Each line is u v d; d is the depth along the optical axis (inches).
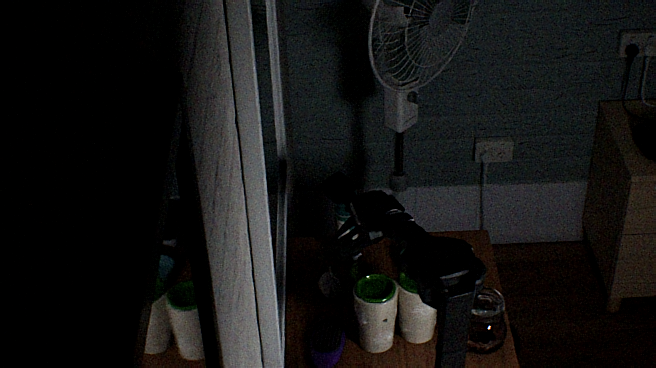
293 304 80.44
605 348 119.21
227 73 46.97
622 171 112.97
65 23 17.83
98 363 18.37
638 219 113.21
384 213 65.20
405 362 75.19
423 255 57.91
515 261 131.79
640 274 118.31
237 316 46.46
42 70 16.28
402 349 76.23
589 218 128.41
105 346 18.70
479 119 122.76
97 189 19.82
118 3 22.94
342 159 125.92
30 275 15.24
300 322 78.83
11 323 14.26
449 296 56.34
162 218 22.40
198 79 35.81
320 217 131.00
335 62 117.47
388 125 105.17
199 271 29.51
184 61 32.51
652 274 118.35
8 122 14.45
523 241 134.32
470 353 75.69
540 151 125.90
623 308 124.36
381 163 126.50
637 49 114.89
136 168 23.10
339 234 72.56
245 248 51.86
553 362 117.74
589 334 121.08
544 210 131.19
